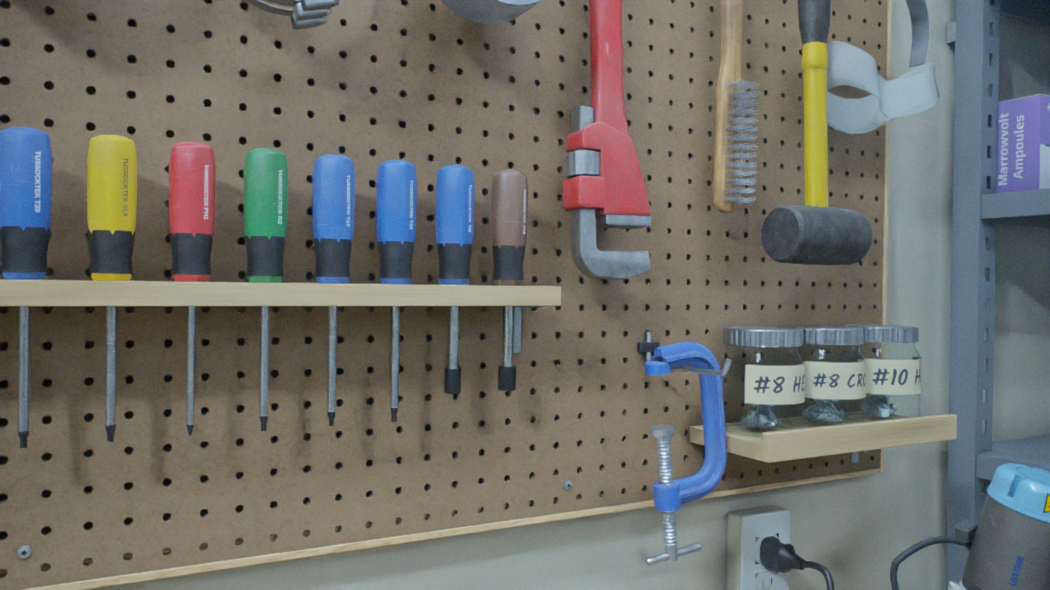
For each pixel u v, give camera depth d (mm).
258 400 624
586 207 701
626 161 719
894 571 653
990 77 1009
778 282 888
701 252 829
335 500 653
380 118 666
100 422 573
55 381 560
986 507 610
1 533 568
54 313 559
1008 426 1127
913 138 1023
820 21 797
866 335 859
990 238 1014
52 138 557
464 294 639
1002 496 594
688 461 825
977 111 1006
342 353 654
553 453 749
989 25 1007
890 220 1005
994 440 1113
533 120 734
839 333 807
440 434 696
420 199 684
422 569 718
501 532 755
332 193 602
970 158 1014
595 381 770
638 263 731
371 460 672
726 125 797
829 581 800
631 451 791
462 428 705
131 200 543
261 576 653
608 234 775
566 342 754
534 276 740
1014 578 584
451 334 662
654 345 795
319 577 675
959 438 1024
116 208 534
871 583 998
